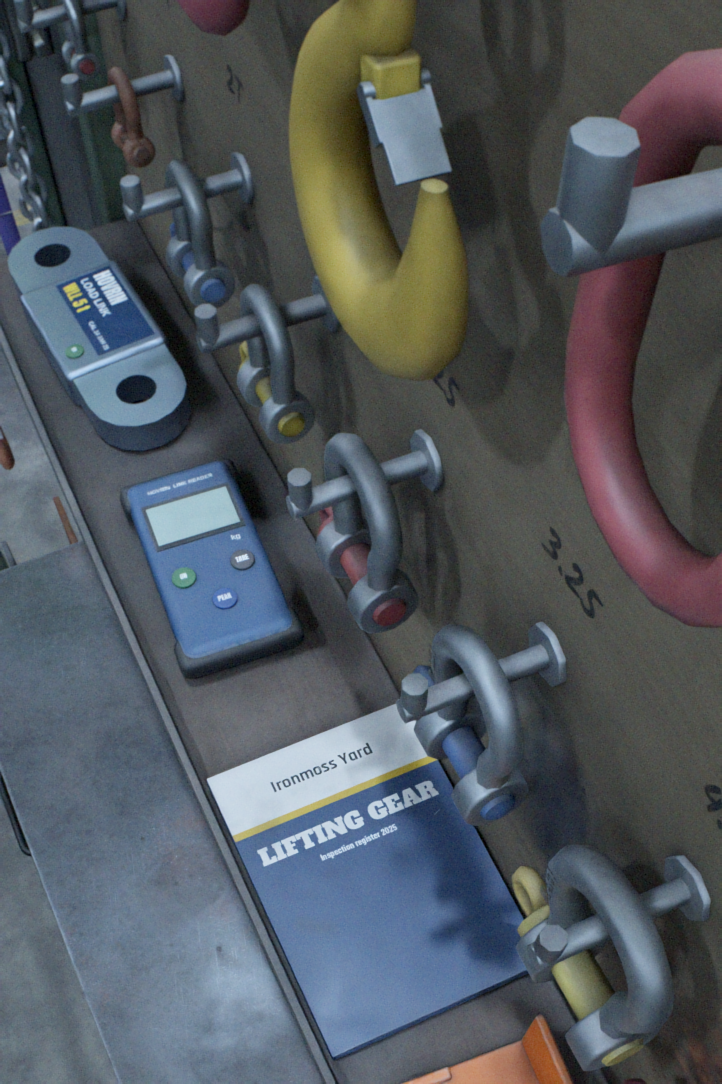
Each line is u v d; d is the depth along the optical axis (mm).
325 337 607
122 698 1258
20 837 1313
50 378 891
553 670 492
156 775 1224
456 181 385
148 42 678
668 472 343
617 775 484
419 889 720
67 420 874
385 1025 688
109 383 848
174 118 702
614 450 277
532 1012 704
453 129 369
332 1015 690
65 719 1248
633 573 281
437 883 722
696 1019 511
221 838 731
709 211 179
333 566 596
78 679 1267
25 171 958
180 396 843
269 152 557
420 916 713
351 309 375
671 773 432
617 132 161
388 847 730
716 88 174
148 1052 1114
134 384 860
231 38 531
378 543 524
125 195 590
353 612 578
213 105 610
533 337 386
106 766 1227
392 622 585
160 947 1154
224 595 774
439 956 704
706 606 255
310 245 385
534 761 579
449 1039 698
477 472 488
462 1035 699
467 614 582
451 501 534
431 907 716
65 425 872
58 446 864
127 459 859
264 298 550
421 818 738
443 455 518
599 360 257
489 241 383
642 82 265
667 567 270
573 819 555
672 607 270
